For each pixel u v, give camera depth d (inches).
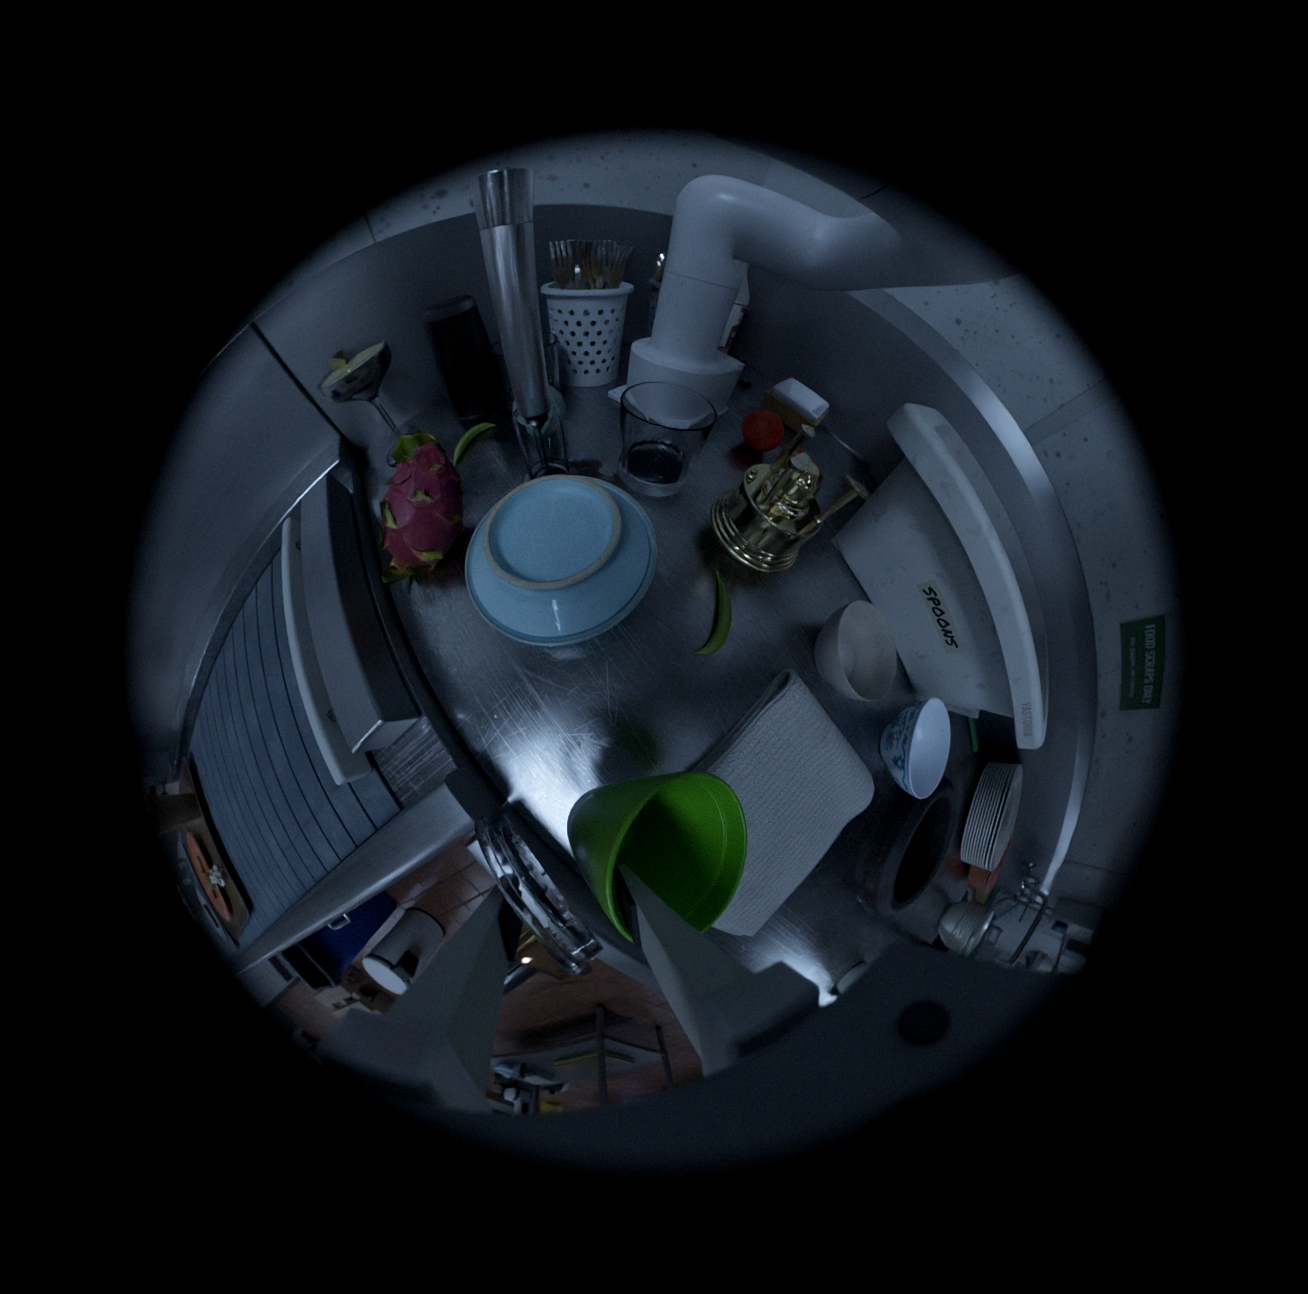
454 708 7.07
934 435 3.51
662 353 7.00
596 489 5.66
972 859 8.86
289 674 4.83
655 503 9.26
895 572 8.23
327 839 4.31
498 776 7.04
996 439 4.42
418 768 5.80
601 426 9.49
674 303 4.65
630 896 2.50
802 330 8.31
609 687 8.06
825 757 7.98
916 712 7.73
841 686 7.87
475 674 7.35
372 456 7.22
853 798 8.00
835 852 8.64
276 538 4.47
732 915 6.86
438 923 27.52
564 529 5.73
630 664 8.27
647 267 5.70
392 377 5.07
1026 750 9.03
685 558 9.12
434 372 6.52
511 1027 22.45
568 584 5.24
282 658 4.76
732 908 6.92
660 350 6.91
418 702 6.10
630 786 4.13
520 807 7.02
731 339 11.09
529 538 5.56
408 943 18.67
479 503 8.06
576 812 4.81
